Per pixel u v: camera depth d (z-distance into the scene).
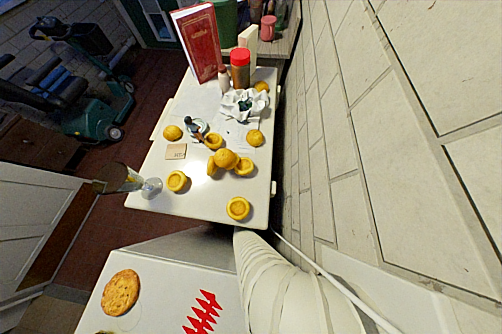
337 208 0.215
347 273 0.166
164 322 0.325
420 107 0.121
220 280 0.354
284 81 0.888
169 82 1.954
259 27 0.775
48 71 0.961
